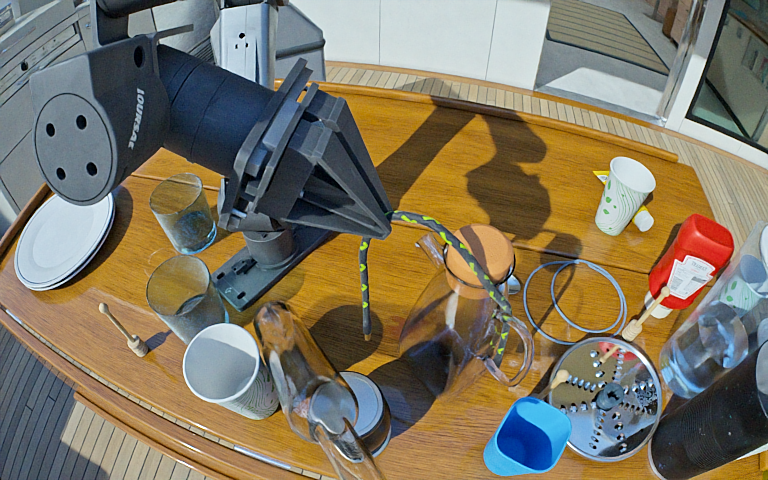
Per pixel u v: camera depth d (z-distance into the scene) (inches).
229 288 20.05
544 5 74.96
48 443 34.52
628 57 115.99
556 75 98.70
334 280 21.12
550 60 105.24
